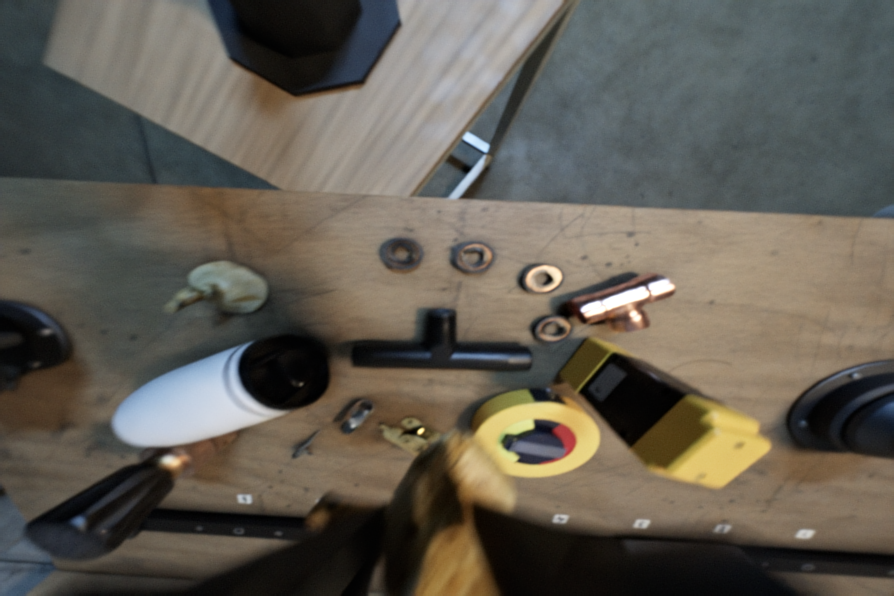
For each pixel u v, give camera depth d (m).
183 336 0.265
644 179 0.987
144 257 0.239
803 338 0.246
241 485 0.334
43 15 0.879
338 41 0.295
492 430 0.257
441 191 1.022
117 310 0.257
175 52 0.316
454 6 0.295
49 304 0.257
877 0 0.807
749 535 0.337
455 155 0.980
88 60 0.322
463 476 0.092
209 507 0.350
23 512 0.365
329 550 0.050
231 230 0.228
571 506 0.329
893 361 0.247
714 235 0.218
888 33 0.831
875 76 0.867
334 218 0.223
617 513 0.331
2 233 0.235
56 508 0.179
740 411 0.275
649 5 0.826
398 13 0.292
